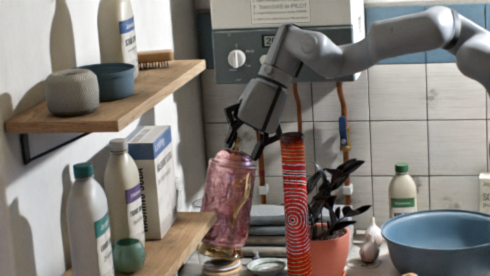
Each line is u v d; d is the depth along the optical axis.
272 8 2.768
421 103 2.964
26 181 1.979
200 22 3.044
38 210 2.027
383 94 2.981
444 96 2.947
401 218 2.812
